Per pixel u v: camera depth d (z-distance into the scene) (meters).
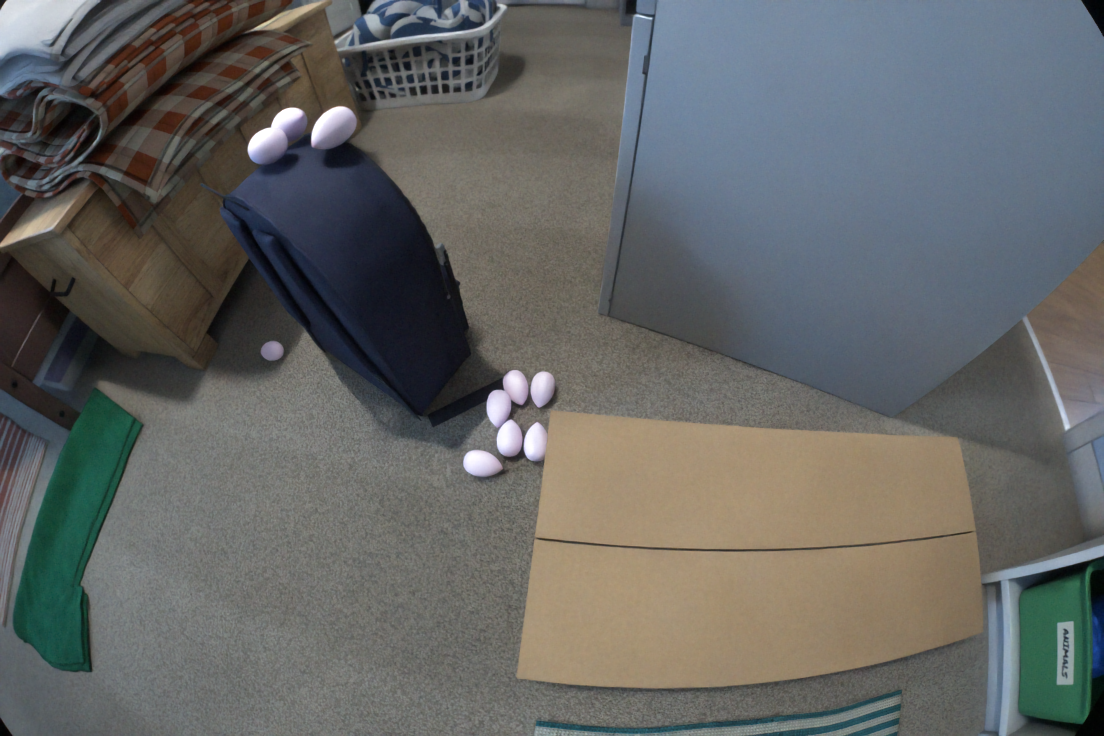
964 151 0.249
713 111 0.369
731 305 0.597
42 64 0.179
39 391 0.497
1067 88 0.126
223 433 0.643
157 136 0.399
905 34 0.205
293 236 0.342
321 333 0.592
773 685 0.426
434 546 0.554
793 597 0.405
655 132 0.420
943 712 0.335
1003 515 0.492
